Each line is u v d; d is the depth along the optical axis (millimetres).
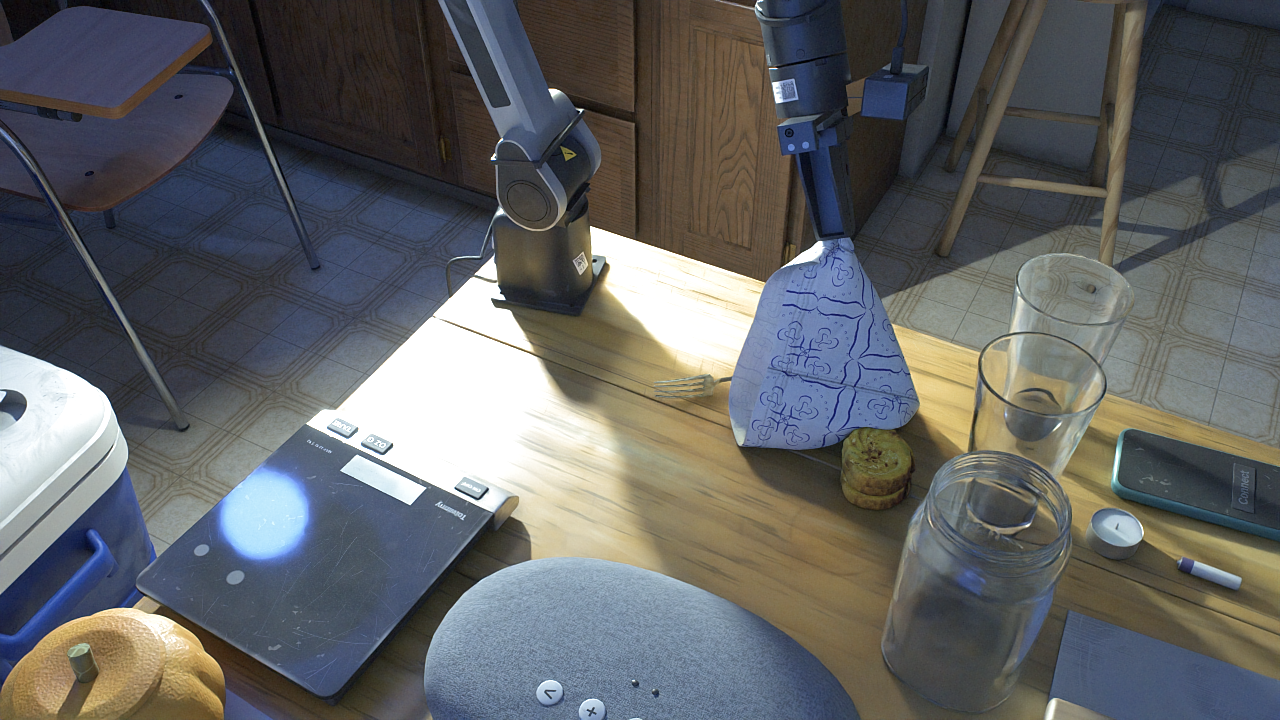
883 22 2104
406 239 2471
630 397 1013
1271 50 3055
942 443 971
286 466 919
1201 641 830
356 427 948
